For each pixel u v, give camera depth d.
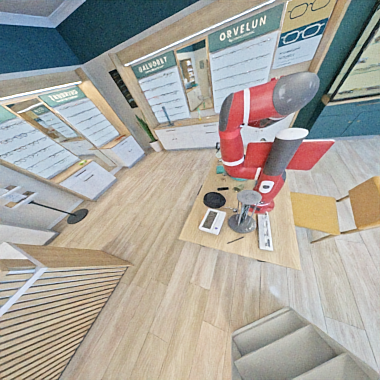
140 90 2.335
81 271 0.925
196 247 1.412
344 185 1.519
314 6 1.243
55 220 2.284
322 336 0.632
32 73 1.803
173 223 1.712
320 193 1.519
